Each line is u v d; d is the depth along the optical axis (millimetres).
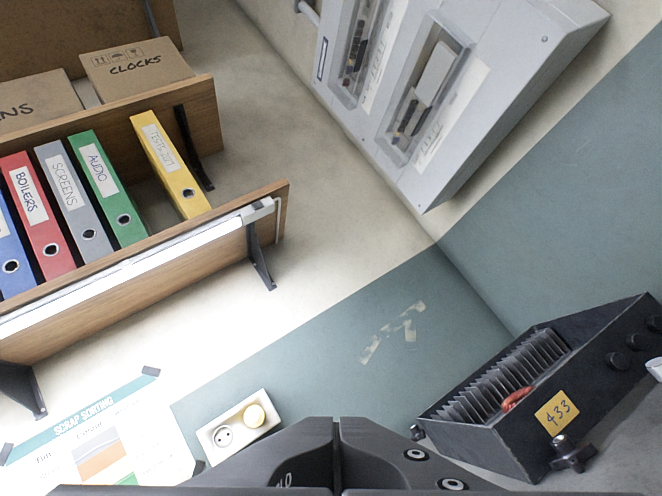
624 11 473
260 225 828
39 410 730
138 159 922
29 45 979
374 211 1053
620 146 546
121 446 725
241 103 1168
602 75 525
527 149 673
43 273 607
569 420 418
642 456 332
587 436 410
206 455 738
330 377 836
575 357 450
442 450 595
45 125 726
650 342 467
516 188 731
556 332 677
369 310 920
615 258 629
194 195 709
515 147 691
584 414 423
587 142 582
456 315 945
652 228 561
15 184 669
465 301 966
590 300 707
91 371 777
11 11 900
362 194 1074
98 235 648
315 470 88
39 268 644
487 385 638
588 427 417
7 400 735
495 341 928
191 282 875
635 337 455
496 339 930
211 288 891
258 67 1250
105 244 642
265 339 854
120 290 714
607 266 648
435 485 69
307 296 914
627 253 609
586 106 560
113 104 771
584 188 619
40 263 613
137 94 792
